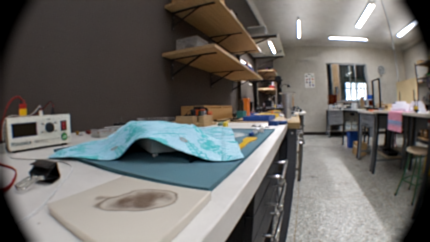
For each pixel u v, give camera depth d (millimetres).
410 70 3541
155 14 928
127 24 758
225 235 113
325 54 5046
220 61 1189
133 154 256
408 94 1783
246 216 350
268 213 549
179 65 1165
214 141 275
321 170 2301
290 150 785
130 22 773
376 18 2724
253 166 205
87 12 552
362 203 1252
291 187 788
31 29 355
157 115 986
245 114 1211
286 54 5523
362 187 1553
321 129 5257
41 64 418
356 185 1637
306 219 1242
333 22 3494
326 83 5114
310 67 5270
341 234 945
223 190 146
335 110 4576
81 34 549
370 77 4505
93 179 156
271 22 3970
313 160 2807
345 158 2678
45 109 446
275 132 476
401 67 3953
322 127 5242
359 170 2044
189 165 206
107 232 71
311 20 3608
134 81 831
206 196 121
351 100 4855
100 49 642
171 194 122
